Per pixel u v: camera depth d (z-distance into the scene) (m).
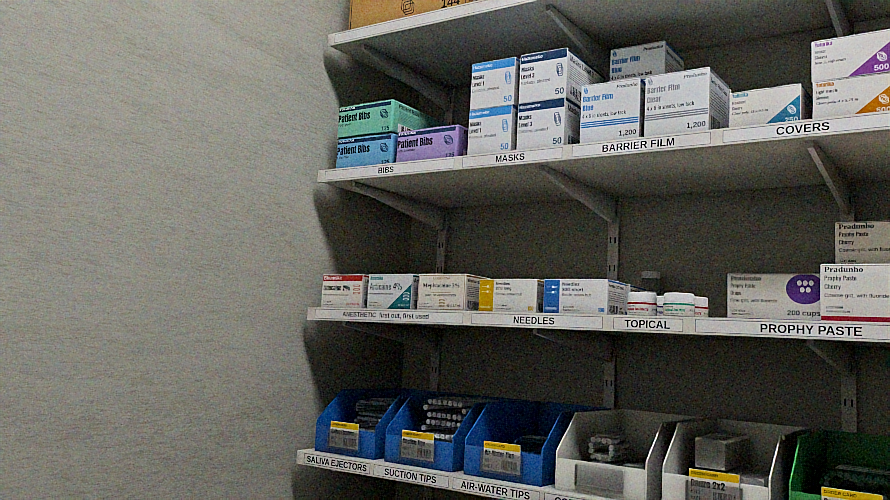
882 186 1.560
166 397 1.530
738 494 1.270
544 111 1.540
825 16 1.590
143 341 1.492
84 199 1.403
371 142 1.793
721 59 1.766
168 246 1.541
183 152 1.575
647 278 1.758
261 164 1.740
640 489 1.359
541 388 1.902
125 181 1.469
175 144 1.560
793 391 1.599
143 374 1.490
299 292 1.825
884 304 1.187
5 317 1.290
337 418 1.830
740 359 1.662
